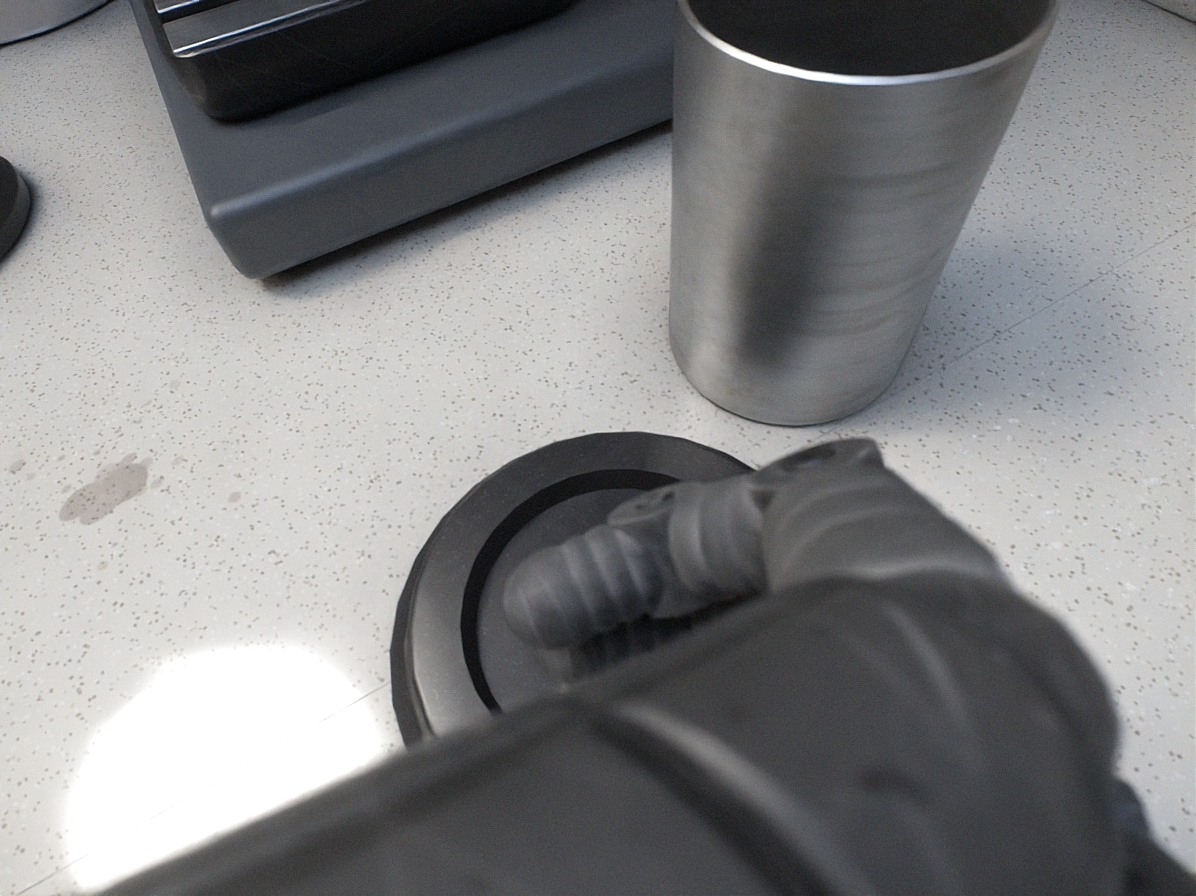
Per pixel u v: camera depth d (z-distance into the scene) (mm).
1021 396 170
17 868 130
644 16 222
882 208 116
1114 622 140
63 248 228
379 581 156
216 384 191
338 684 144
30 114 275
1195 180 207
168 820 133
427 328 197
